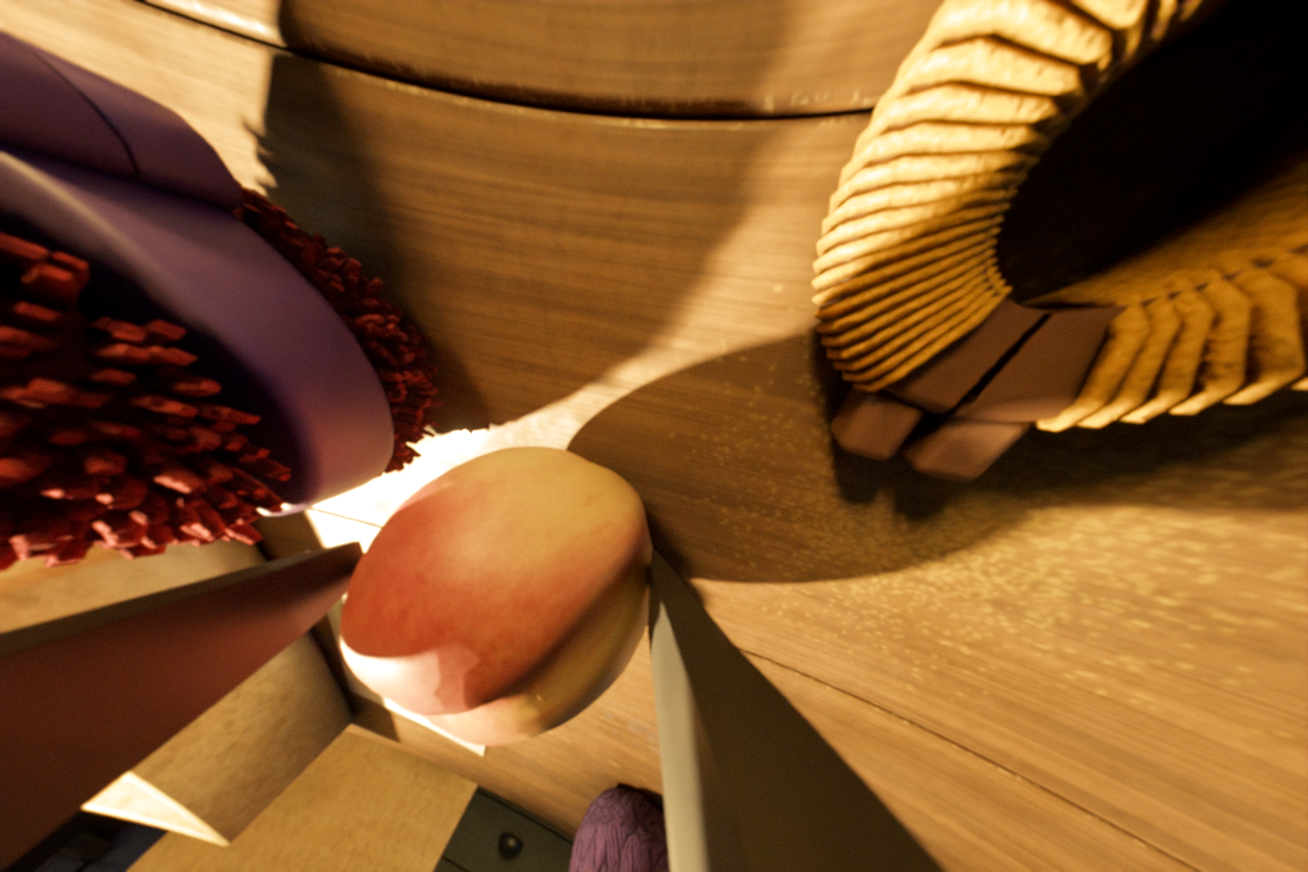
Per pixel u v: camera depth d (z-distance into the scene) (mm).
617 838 222
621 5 68
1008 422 64
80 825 1113
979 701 117
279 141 100
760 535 113
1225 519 79
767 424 94
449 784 521
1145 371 54
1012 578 95
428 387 107
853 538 103
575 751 252
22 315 59
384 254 106
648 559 88
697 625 53
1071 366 57
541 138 80
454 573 59
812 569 113
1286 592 82
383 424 93
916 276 54
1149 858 124
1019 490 84
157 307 69
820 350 82
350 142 94
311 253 83
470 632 57
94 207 64
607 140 76
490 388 119
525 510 68
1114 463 78
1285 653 88
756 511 109
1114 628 94
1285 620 85
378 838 495
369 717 350
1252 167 58
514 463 79
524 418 120
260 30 91
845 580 111
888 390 66
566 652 66
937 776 140
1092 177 62
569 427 116
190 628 60
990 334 57
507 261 95
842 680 134
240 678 67
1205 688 95
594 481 83
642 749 218
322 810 522
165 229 68
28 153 64
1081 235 65
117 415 66
